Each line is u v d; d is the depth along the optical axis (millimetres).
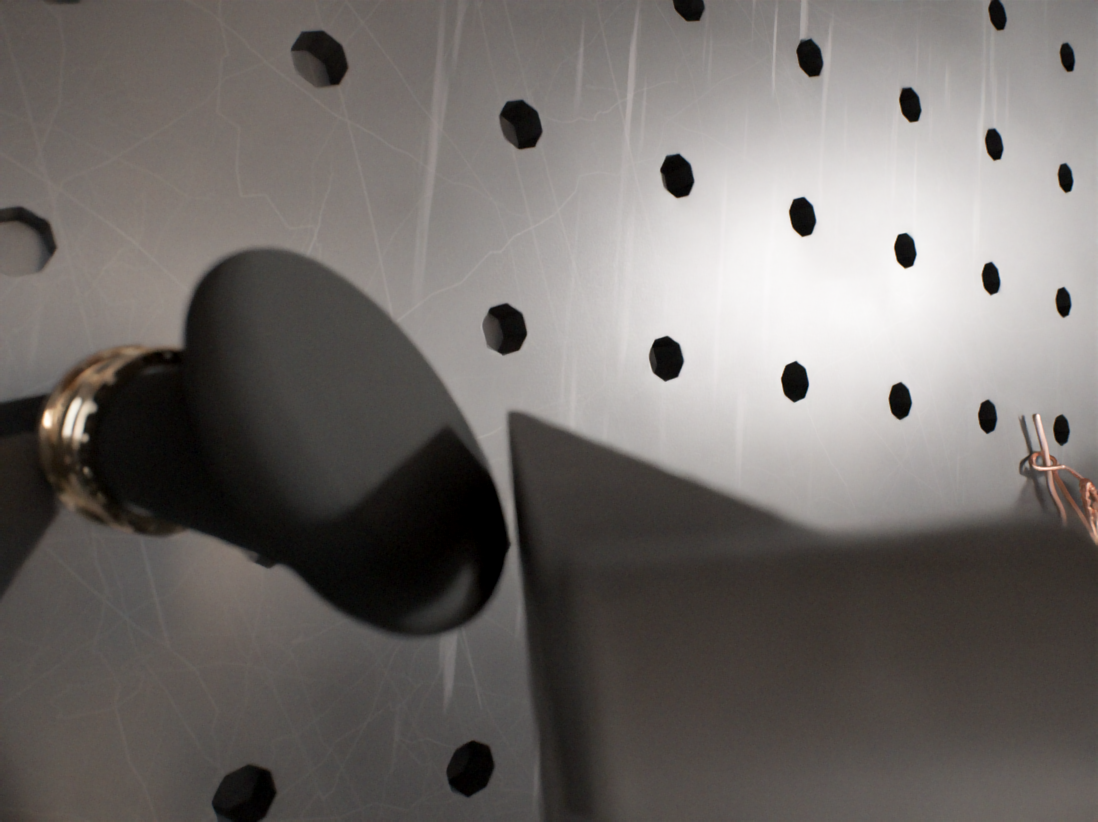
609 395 233
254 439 68
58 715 162
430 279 206
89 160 169
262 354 72
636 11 244
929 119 315
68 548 164
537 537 54
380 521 73
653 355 257
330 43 198
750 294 263
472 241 213
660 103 247
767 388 265
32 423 107
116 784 167
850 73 293
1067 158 366
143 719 170
